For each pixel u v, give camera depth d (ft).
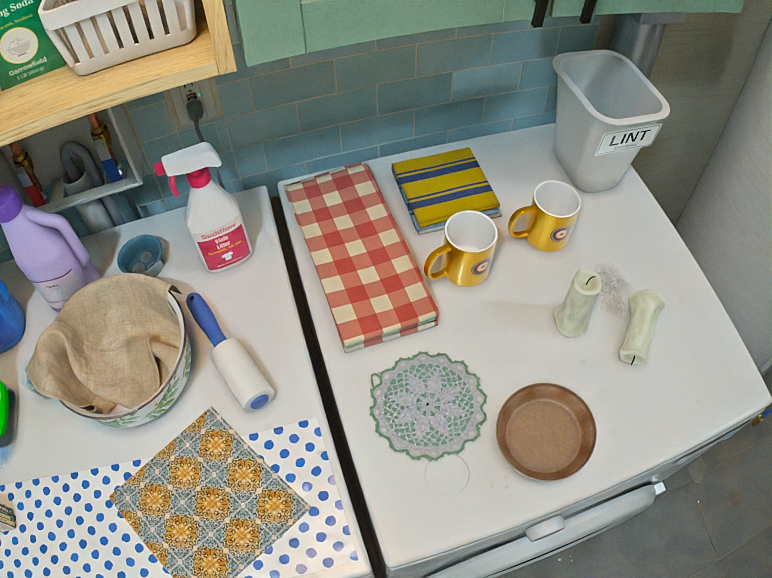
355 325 2.808
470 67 3.538
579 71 3.214
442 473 2.525
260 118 3.406
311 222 3.173
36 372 2.501
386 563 2.312
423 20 1.926
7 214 2.368
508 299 3.022
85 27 1.654
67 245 2.693
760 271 3.792
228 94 3.187
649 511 5.296
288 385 2.782
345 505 2.452
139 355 2.774
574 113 3.086
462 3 1.904
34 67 1.839
